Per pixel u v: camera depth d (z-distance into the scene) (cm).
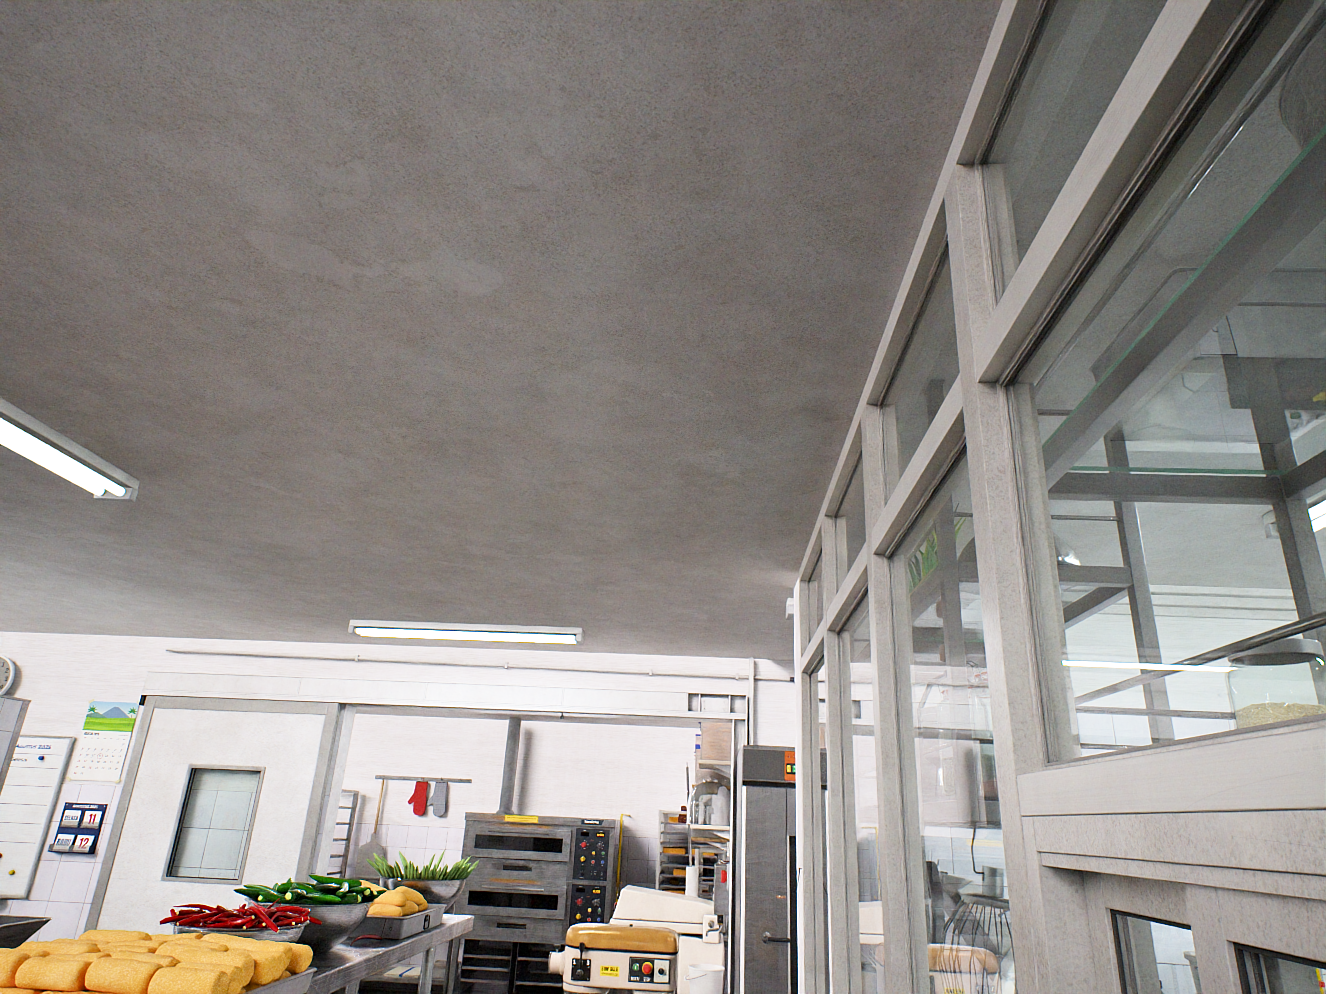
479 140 124.0
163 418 220.3
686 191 131.9
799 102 114.8
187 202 140.2
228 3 105.0
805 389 189.3
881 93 112.8
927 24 103.0
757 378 185.7
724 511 265.4
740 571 327.1
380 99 117.8
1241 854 51.3
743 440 215.9
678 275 152.2
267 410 212.8
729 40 106.3
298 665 509.3
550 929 730.9
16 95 120.6
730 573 330.3
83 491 276.3
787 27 104.2
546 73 112.3
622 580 347.6
